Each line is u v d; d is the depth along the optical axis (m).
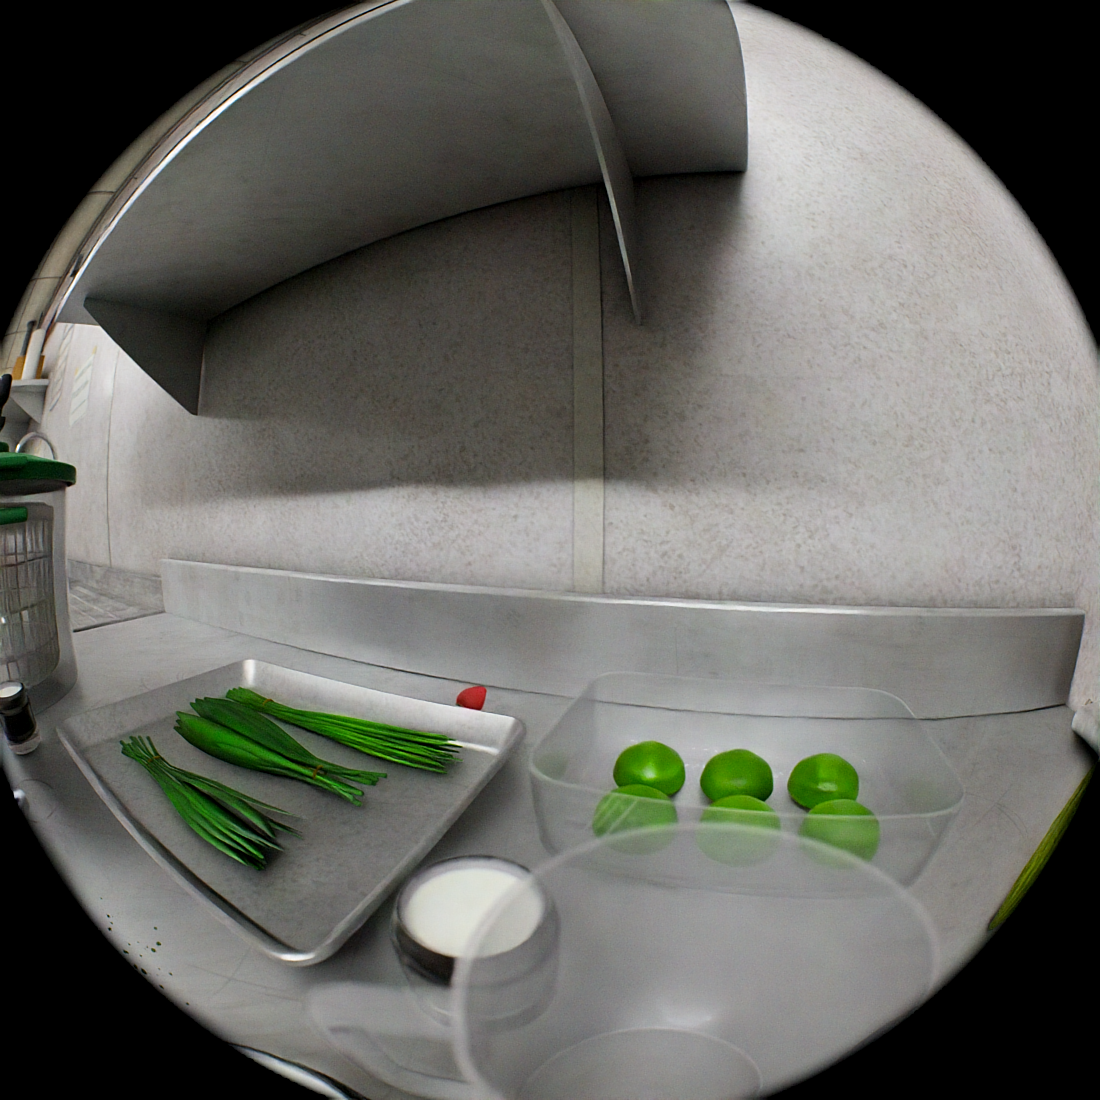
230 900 0.148
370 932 0.152
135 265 0.362
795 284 0.340
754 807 0.205
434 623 0.468
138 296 0.443
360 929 0.153
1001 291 0.256
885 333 0.318
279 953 0.109
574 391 0.417
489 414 0.451
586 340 0.408
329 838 0.213
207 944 0.114
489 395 0.449
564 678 0.426
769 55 0.281
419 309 0.467
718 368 0.374
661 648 0.392
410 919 0.122
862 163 0.288
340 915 0.158
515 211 0.418
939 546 0.322
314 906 0.160
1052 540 0.270
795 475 0.362
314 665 0.493
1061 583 0.267
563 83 0.238
